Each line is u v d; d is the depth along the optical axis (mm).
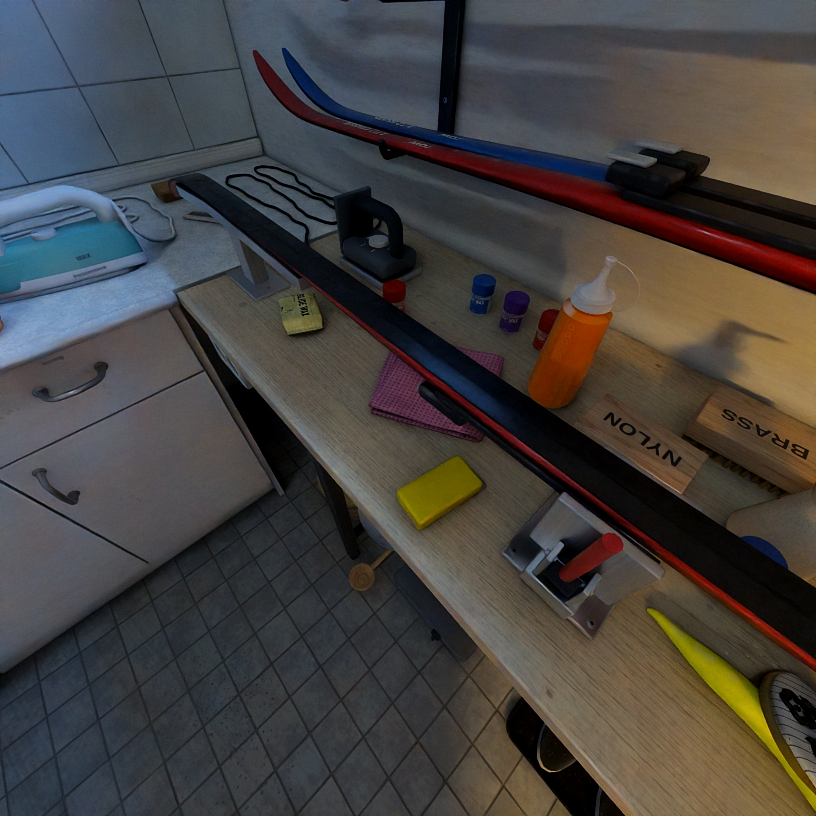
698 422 417
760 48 345
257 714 961
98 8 785
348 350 553
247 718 956
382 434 452
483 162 479
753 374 484
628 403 487
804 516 301
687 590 339
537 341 542
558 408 481
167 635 1074
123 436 778
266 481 1212
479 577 345
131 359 700
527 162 495
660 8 378
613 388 505
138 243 680
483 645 317
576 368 417
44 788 872
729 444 405
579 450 293
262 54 901
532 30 469
